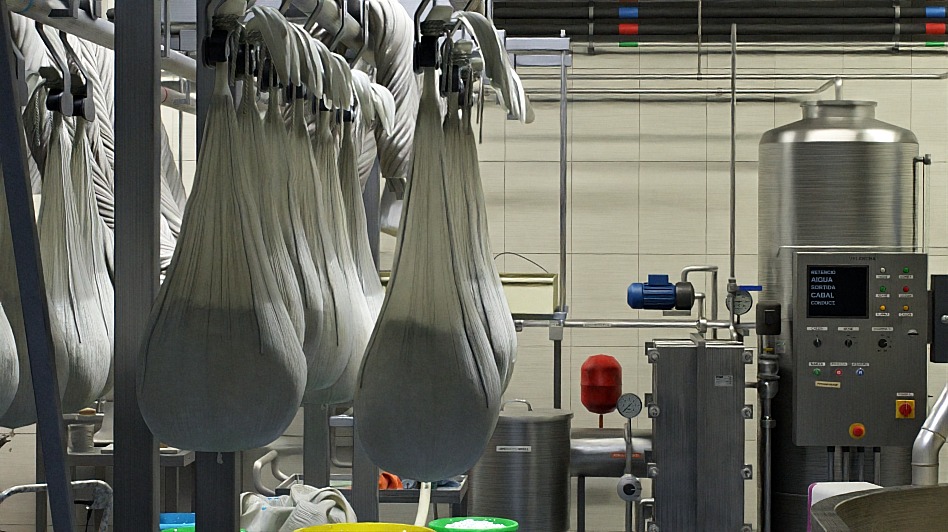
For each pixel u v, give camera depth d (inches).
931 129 381.15
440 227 95.31
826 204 337.28
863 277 329.92
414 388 93.36
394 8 147.77
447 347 93.84
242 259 92.41
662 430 331.95
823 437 330.70
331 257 117.76
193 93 387.82
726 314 383.38
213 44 92.82
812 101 345.01
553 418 334.12
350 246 141.39
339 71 117.67
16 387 111.25
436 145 95.88
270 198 100.70
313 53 101.03
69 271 131.23
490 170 385.24
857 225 336.81
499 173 385.16
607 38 383.89
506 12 381.79
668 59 383.38
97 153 159.30
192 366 90.73
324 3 123.12
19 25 148.21
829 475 334.32
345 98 117.47
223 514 126.97
